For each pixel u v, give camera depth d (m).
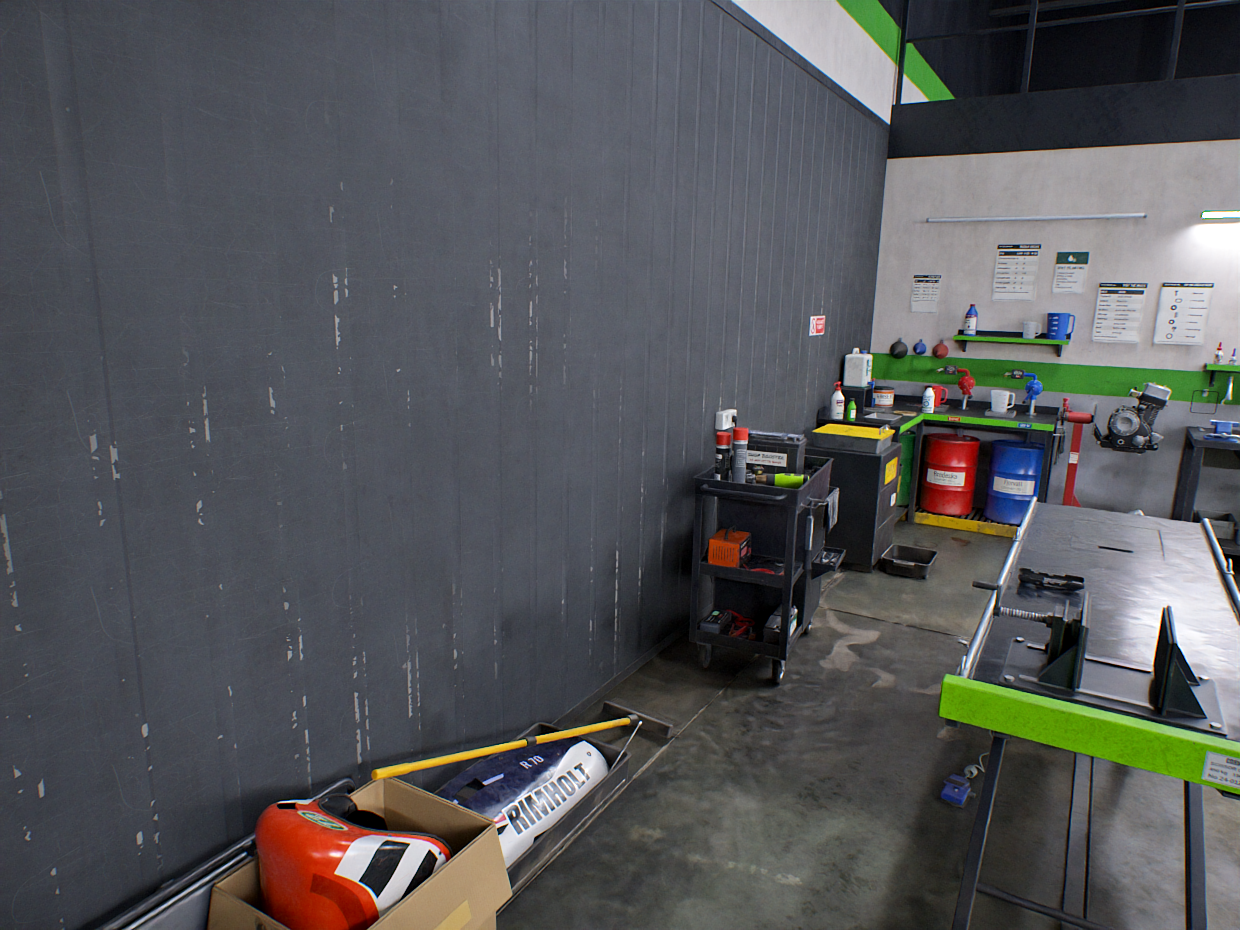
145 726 1.768
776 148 4.453
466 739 2.750
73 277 1.535
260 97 1.812
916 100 7.058
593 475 3.235
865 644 4.114
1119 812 2.810
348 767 2.301
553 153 2.754
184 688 1.838
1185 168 5.531
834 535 5.211
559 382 2.955
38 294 1.490
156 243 1.660
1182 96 5.468
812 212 5.095
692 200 3.674
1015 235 6.107
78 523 1.599
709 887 2.412
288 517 2.017
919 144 6.323
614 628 3.552
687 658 3.912
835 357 5.923
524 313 2.728
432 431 2.421
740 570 3.570
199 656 1.860
